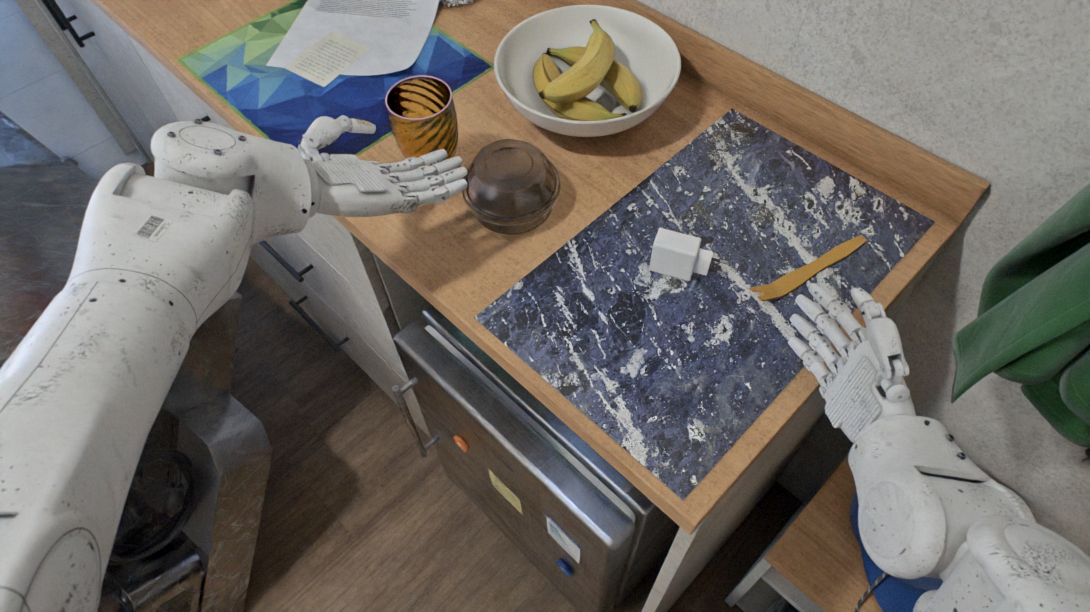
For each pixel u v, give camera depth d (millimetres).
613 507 932
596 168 900
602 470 955
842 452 1328
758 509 1553
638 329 761
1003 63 707
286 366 1785
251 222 548
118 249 451
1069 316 614
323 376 1766
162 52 1054
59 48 1914
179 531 1193
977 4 691
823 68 855
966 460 540
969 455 1086
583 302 783
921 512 484
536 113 842
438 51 1041
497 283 801
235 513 1233
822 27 823
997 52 704
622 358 741
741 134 927
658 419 701
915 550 483
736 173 888
